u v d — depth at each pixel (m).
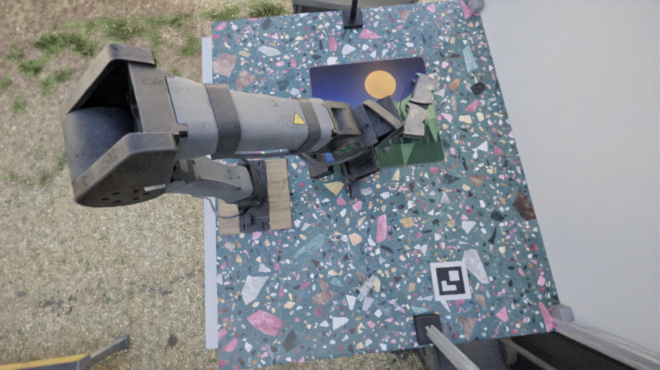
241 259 0.555
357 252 0.558
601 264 0.448
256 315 0.532
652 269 0.379
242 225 0.551
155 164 0.161
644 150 0.373
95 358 1.049
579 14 0.441
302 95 0.636
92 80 0.161
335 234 0.566
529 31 0.541
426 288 0.543
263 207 0.559
